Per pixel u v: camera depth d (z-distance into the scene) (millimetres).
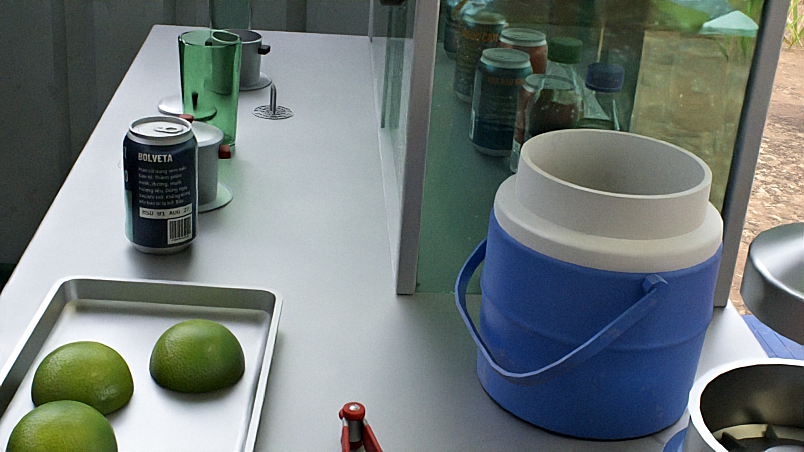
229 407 817
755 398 512
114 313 930
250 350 891
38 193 2127
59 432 723
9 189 2121
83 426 732
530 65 1309
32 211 2140
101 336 895
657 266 760
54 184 2121
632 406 804
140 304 939
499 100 1301
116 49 2024
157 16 2003
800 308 408
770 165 3908
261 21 2016
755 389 510
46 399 791
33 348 849
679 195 764
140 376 847
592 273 762
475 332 851
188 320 865
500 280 815
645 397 804
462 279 913
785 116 4433
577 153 878
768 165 3907
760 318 426
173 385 830
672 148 853
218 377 833
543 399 812
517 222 792
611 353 782
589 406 802
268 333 876
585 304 771
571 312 776
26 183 2118
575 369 792
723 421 511
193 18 2030
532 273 784
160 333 906
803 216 3506
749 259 437
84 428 731
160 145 993
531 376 773
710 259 791
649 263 759
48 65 2030
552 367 765
